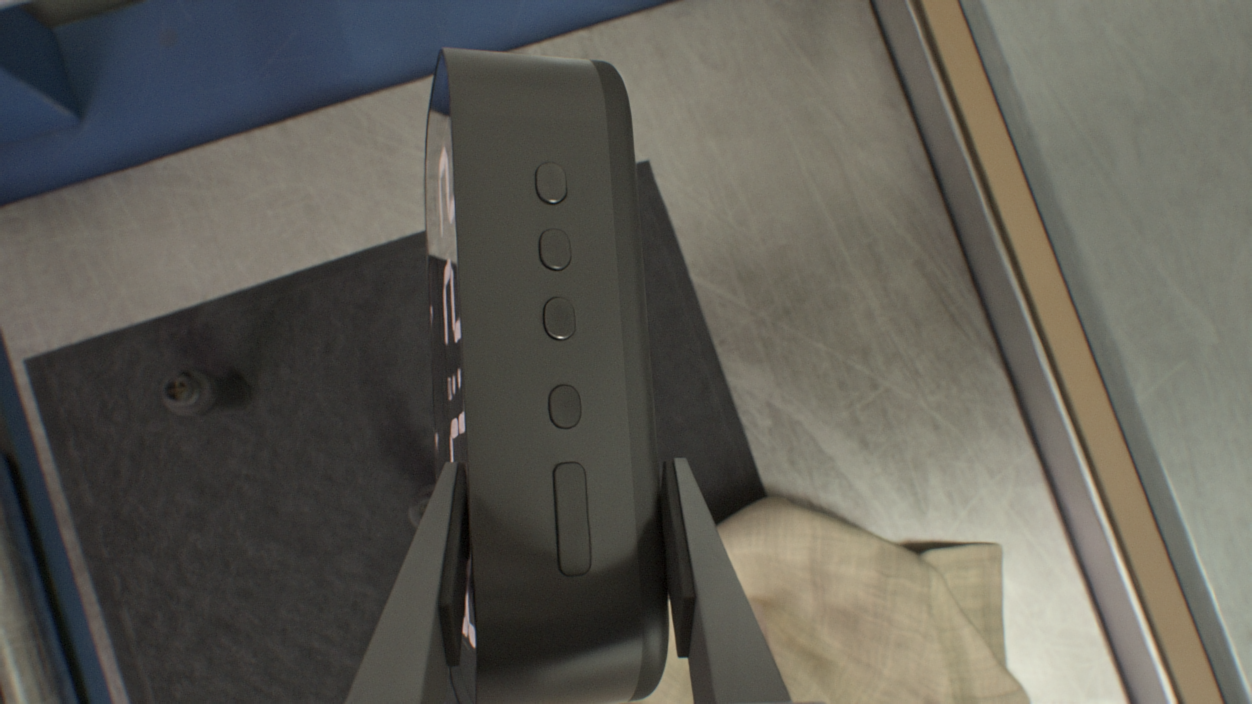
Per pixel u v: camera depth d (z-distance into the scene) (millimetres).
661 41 436
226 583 396
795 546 375
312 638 397
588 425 149
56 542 410
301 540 400
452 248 155
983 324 436
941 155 431
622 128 160
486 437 144
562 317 150
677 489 152
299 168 418
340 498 403
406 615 126
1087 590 429
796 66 440
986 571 424
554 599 143
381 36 441
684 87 435
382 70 440
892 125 441
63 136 426
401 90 424
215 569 396
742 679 118
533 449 146
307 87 436
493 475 143
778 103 438
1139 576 396
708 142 434
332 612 398
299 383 405
